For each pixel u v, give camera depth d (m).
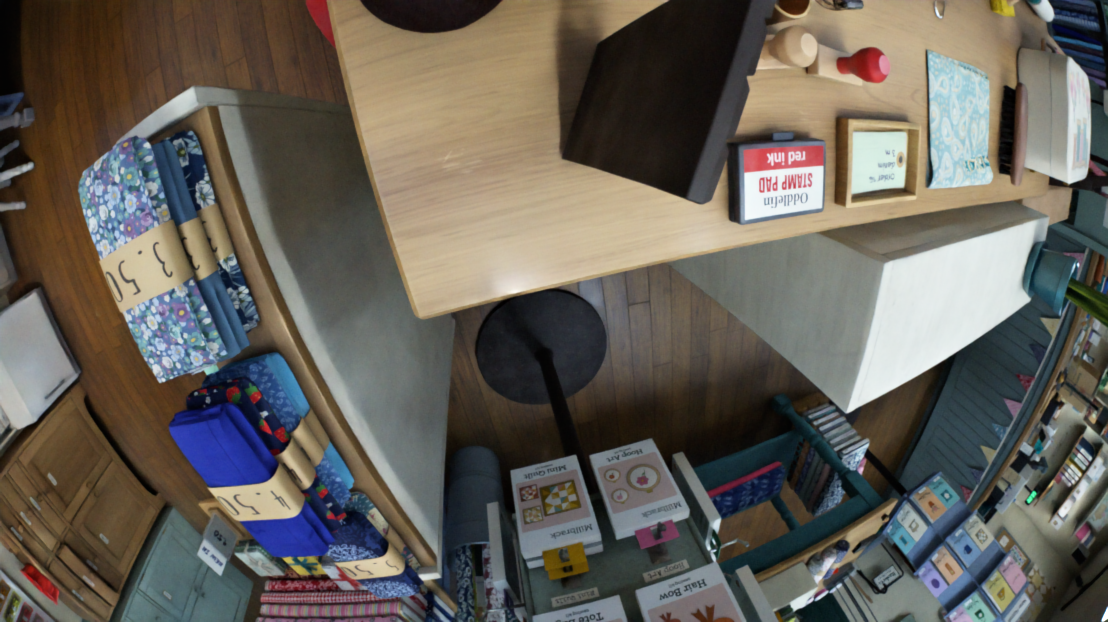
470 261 0.286
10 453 0.569
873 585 2.209
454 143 0.244
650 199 0.285
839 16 0.220
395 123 0.230
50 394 0.771
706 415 1.670
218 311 0.245
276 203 0.322
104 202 0.155
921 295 0.366
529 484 0.622
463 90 0.228
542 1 0.206
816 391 1.764
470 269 0.289
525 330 1.285
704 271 0.784
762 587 0.976
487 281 0.295
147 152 0.165
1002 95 0.258
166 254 0.189
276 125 0.327
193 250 0.217
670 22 0.129
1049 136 0.225
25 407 0.634
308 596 0.842
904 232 0.391
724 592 0.408
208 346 0.232
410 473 0.534
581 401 1.503
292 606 0.809
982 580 0.751
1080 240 0.558
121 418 1.177
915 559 1.155
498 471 1.489
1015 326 1.335
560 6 0.209
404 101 0.225
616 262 0.305
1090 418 1.155
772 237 0.316
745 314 0.662
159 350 0.214
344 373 0.413
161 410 1.205
